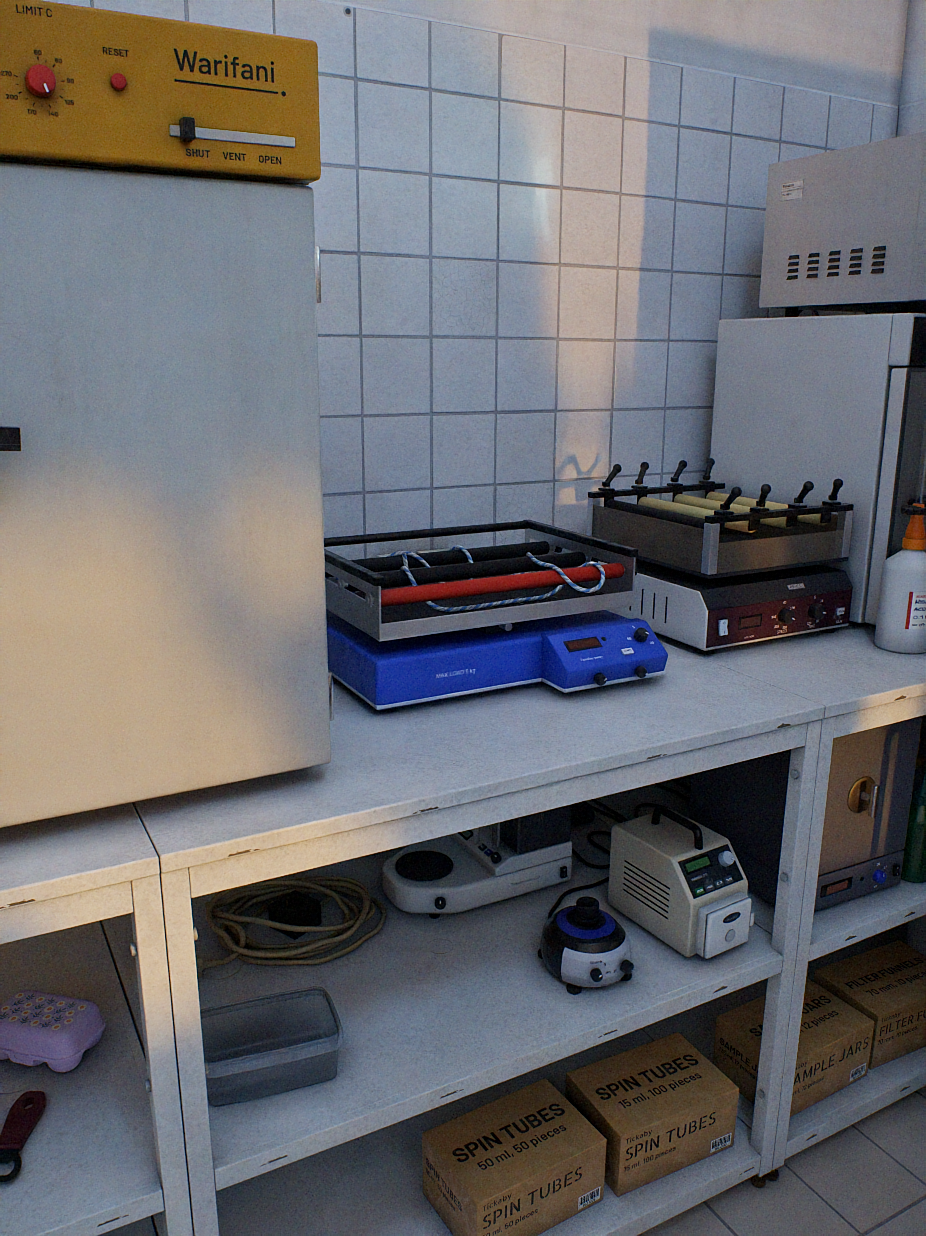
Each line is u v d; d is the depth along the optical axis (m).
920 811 1.804
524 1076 1.904
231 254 1.020
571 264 2.059
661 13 2.032
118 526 1.028
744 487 2.140
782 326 1.991
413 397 1.955
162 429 1.027
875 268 1.804
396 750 1.329
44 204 0.928
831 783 1.661
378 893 1.793
